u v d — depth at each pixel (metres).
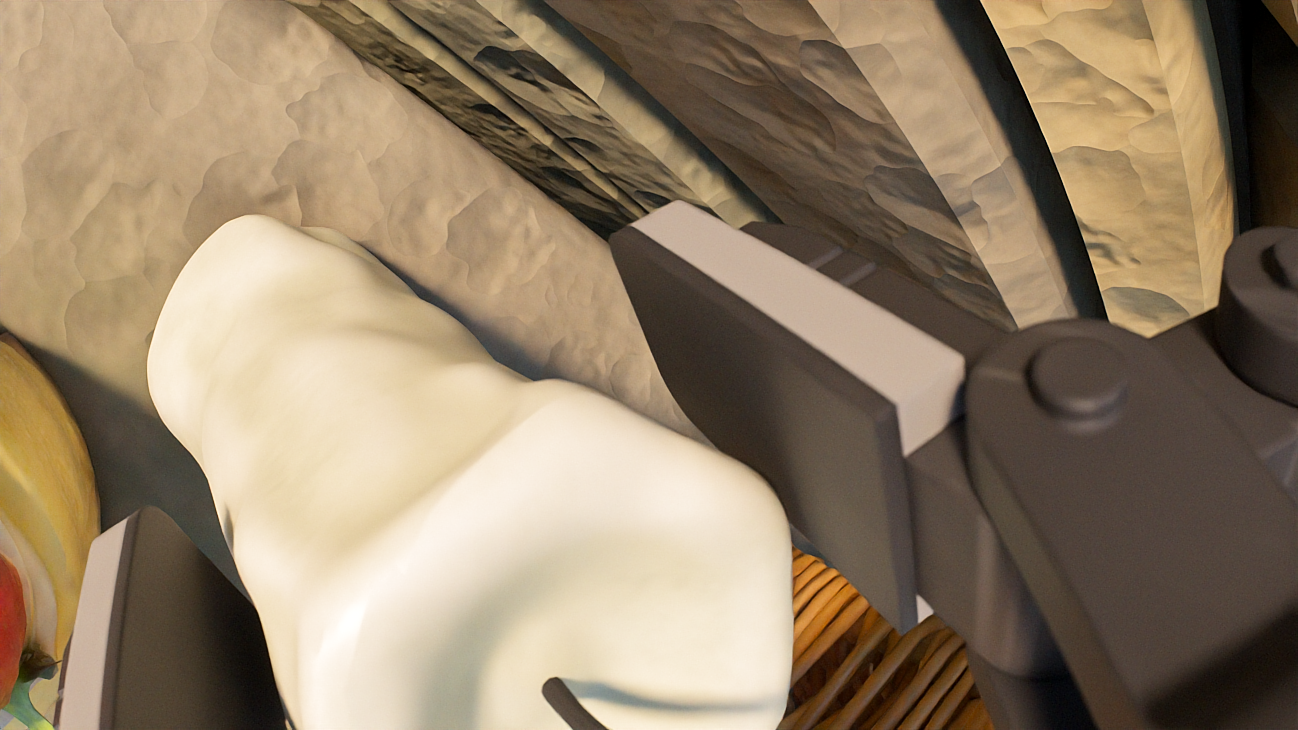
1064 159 0.103
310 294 0.100
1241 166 0.103
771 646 0.061
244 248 0.113
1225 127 0.094
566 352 0.181
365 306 0.091
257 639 0.066
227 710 0.052
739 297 0.050
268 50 0.125
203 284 0.113
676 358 0.068
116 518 0.127
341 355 0.072
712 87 0.134
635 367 0.194
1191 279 0.110
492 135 0.235
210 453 0.080
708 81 0.133
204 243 0.120
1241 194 0.109
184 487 0.135
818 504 0.052
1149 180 0.096
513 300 0.170
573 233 0.177
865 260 0.056
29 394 0.098
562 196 0.264
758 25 0.104
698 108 0.148
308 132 0.135
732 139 0.153
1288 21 0.058
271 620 0.052
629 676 0.062
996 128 0.110
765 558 0.057
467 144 0.158
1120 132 0.090
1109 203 0.106
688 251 0.058
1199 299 0.114
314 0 0.187
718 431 0.068
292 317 0.093
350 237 0.145
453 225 0.157
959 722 0.134
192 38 0.116
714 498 0.051
